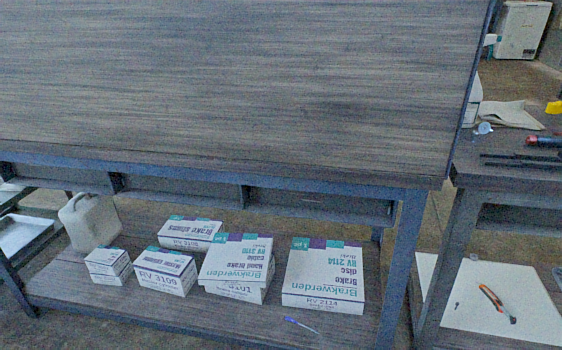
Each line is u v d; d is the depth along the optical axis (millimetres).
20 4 719
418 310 1280
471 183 816
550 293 1334
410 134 684
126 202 2215
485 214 959
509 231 933
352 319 1253
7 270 1311
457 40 581
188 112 768
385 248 1794
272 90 699
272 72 679
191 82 728
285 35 637
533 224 956
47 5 707
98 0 679
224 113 750
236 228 1718
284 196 953
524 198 815
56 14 713
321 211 953
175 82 736
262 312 1287
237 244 1392
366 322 1241
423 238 1854
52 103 838
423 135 680
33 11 721
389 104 662
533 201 814
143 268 1339
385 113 673
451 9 559
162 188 1037
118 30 702
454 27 572
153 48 707
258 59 671
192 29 668
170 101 764
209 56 690
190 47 688
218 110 749
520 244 1798
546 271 1430
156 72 734
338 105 685
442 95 633
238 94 719
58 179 1115
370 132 700
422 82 628
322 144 738
